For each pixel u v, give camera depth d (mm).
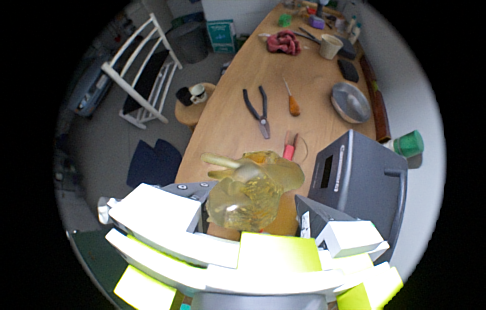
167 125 1425
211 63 1614
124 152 1422
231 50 1559
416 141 131
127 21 1476
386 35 207
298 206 118
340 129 324
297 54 390
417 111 165
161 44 2078
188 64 1672
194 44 1322
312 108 344
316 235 74
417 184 159
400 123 248
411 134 145
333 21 483
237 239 285
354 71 339
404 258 116
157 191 64
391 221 124
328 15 536
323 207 96
